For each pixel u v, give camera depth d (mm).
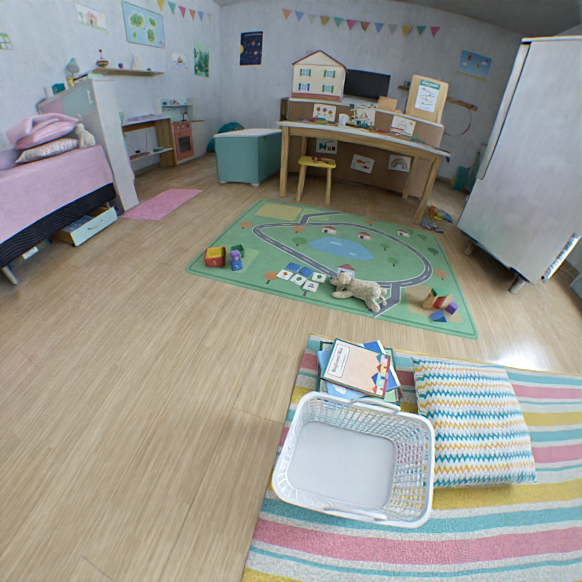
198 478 395
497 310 908
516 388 583
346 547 300
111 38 1187
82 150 942
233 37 2491
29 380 450
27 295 715
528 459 339
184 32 1890
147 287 855
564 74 446
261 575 251
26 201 709
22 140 753
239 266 967
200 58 2387
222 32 2440
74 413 429
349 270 1037
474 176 2902
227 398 564
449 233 1531
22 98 815
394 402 559
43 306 687
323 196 1787
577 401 504
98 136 1049
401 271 1069
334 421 511
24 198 695
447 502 355
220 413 529
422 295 945
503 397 467
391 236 1346
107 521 269
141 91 1823
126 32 1276
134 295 813
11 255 694
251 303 843
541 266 814
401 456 458
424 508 267
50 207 858
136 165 2229
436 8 1638
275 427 518
